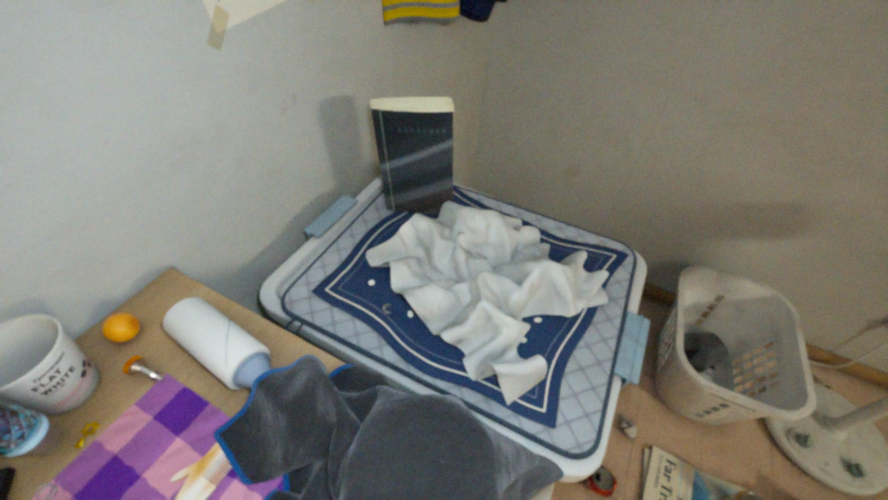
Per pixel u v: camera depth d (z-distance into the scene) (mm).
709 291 1269
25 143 316
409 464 269
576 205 1377
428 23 800
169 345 395
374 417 287
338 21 574
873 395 1253
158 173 421
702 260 1287
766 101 932
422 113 497
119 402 355
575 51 1055
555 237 604
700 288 1275
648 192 1220
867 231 1011
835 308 1183
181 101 415
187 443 334
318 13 535
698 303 1309
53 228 355
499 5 1069
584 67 1071
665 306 1458
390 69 739
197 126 441
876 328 1165
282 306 502
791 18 821
